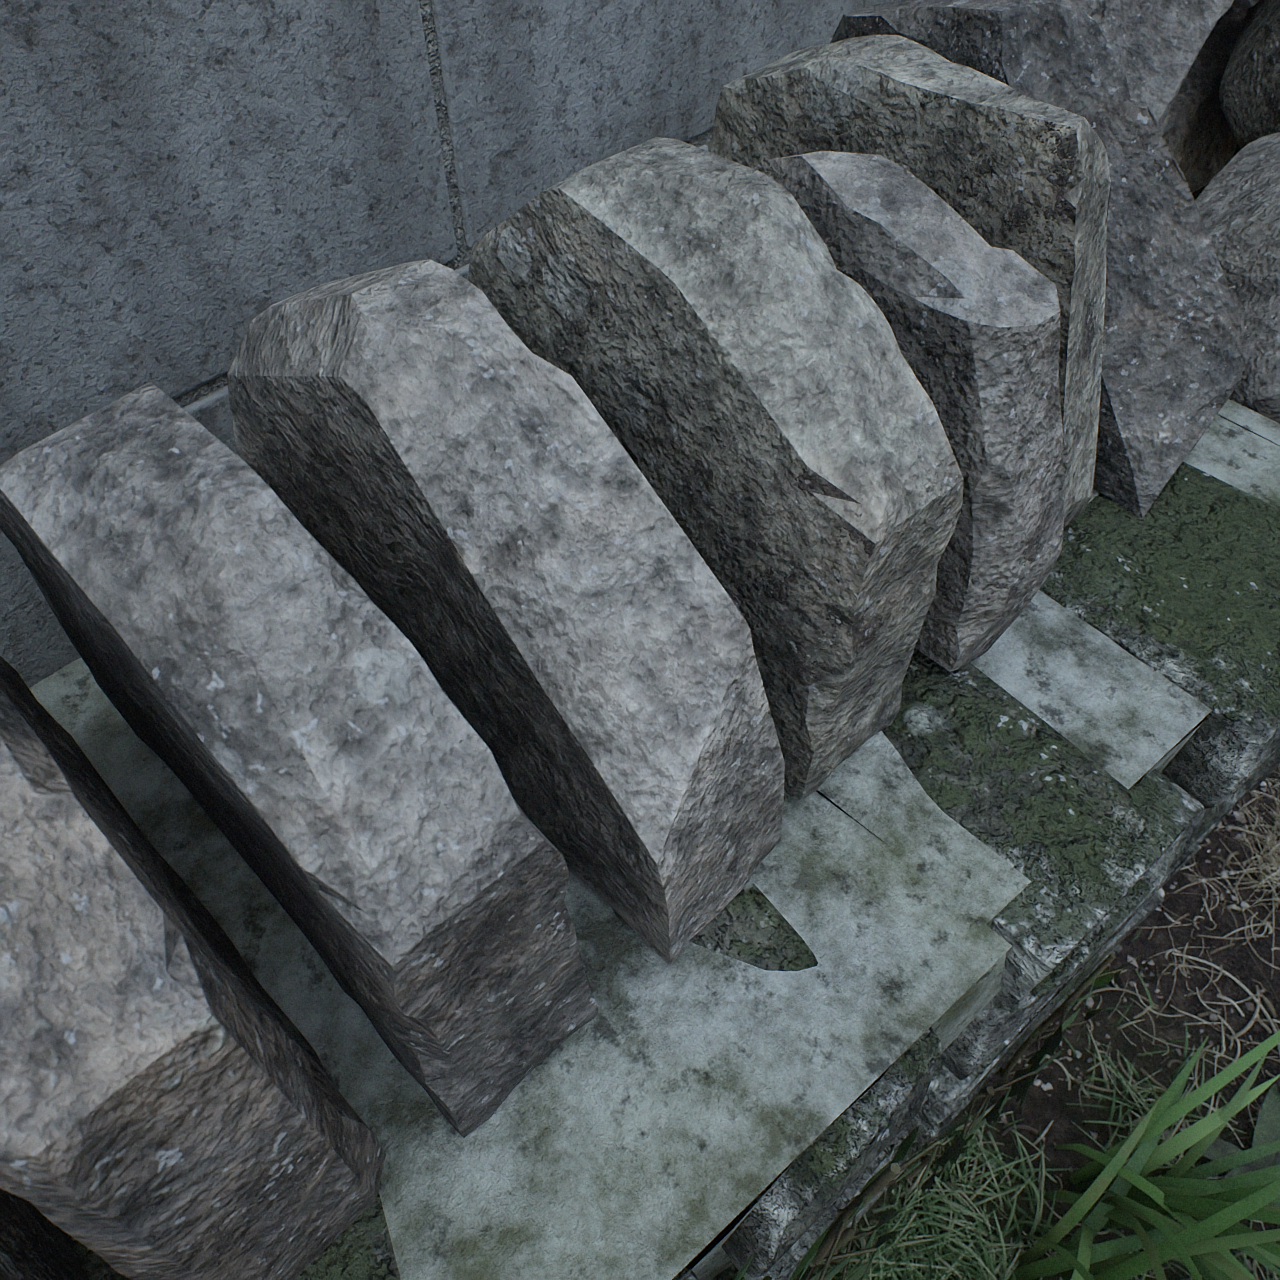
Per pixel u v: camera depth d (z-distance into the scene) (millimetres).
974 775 458
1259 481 582
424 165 548
